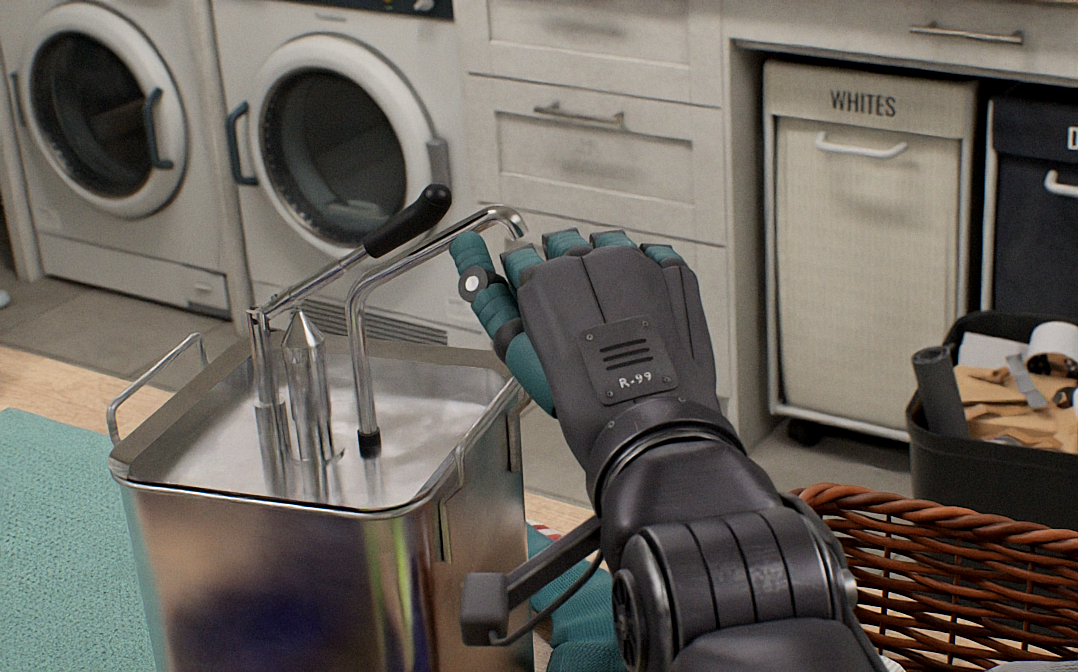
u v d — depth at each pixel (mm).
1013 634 1144
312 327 989
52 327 4026
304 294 977
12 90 4075
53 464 1514
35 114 3995
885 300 3094
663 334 798
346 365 1099
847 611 694
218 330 3957
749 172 3135
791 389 3274
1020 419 2383
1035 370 2513
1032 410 2402
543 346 803
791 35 2921
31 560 1380
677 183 3159
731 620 669
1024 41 2712
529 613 1107
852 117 2984
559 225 3326
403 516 929
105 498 1458
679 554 677
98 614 1309
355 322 992
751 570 675
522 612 1094
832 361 3201
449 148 3443
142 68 3755
